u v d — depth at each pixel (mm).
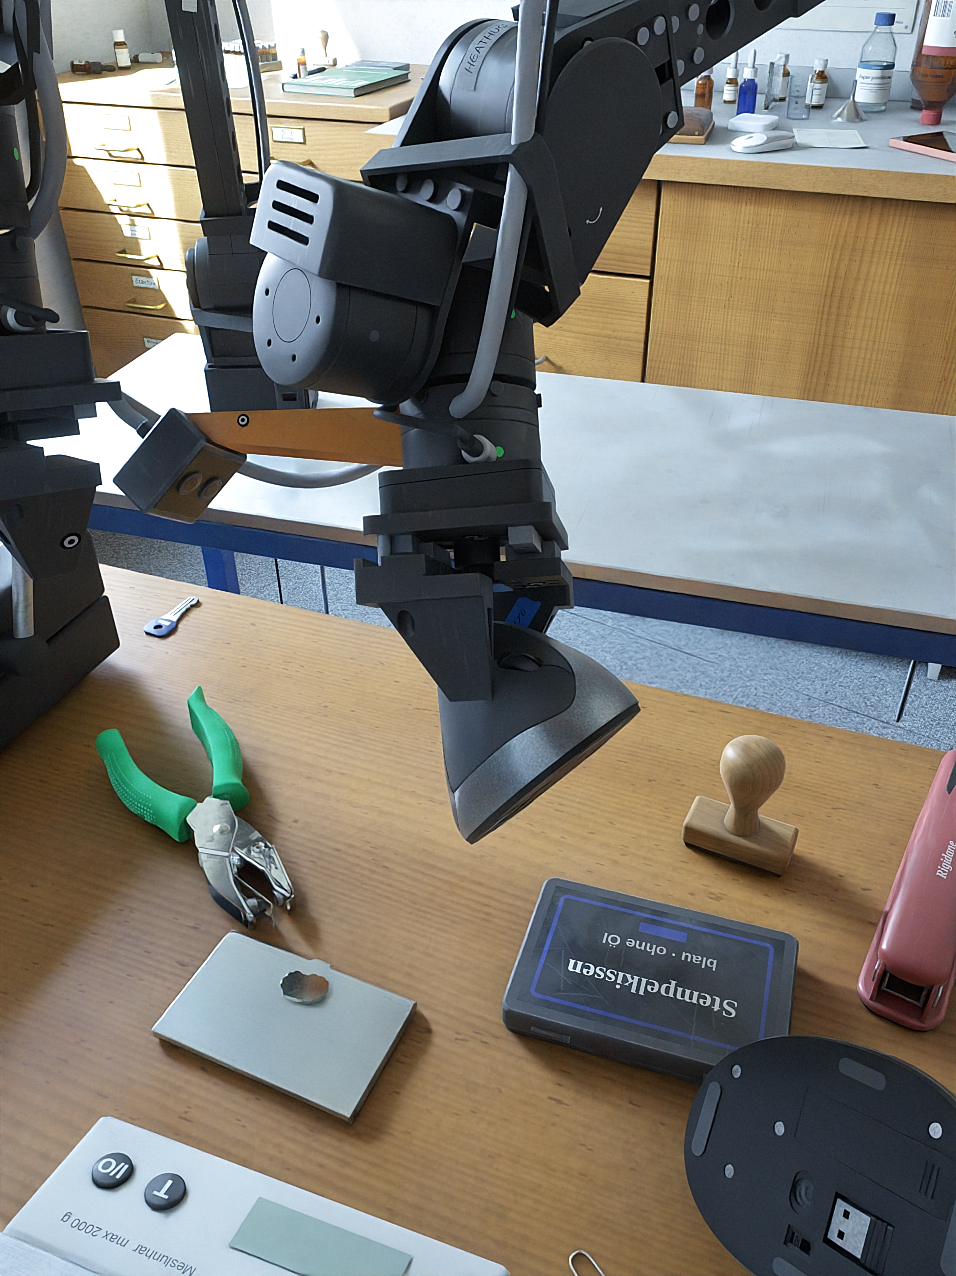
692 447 1020
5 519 367
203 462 453
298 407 1026
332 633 680
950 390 1707
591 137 377
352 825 542
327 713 615
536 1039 442
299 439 441
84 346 400
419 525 386
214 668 650
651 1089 424
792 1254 337
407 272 374
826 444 1023
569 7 384
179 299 2278
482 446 396
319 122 1953
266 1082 421
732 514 913
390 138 1785
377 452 435
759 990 442
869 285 1665
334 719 610
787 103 1998
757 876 513
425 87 407
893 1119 327
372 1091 424
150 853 528
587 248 400
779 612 827
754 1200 355
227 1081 428
